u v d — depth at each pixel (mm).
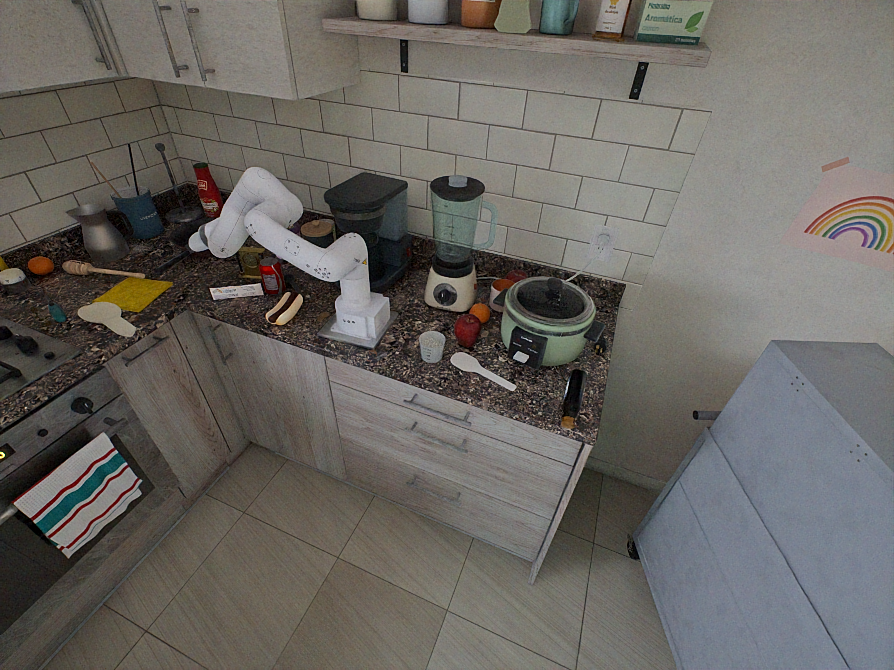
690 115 1078
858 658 785
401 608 1507
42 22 1065
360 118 1421
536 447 1146
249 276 1450
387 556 1641
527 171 1312
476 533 1552
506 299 1154
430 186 1149
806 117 996
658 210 1235
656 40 923
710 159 1115
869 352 989
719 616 1158
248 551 1634
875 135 970
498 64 1175
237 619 1461
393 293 1415
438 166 1414
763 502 1019
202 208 1862
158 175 1781
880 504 755
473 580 1588
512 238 1462
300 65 1088
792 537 935
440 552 1661
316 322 1279
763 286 1245
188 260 1523
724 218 1182
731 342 1380
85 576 1271
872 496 769
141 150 1693
